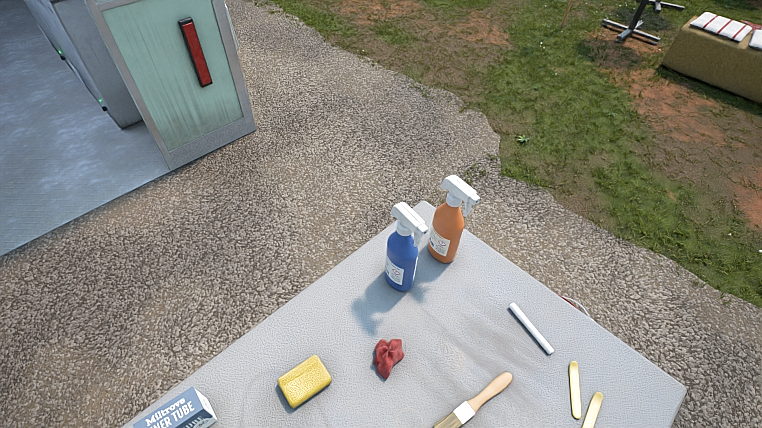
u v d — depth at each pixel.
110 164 2.271
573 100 2.854
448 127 2.586
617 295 1.767
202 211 2.048
